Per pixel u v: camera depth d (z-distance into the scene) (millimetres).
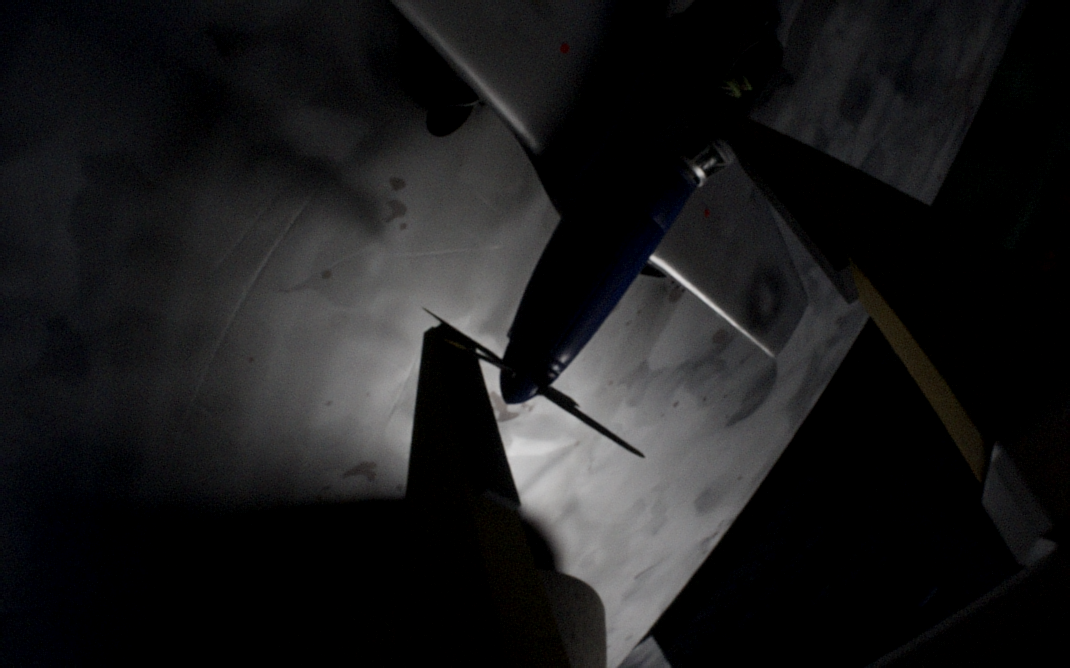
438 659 77
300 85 97
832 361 237
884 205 78
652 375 182
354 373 131
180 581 134
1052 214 1015
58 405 99
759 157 94
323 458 138
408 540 90
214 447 122
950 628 50
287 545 145
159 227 96
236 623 150
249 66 91
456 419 99
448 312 136
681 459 214
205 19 84
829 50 154
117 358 102
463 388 103
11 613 113
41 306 90
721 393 206
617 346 168
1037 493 50
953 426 69
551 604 169
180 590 135
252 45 90
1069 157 922
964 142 1000
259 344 117
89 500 111
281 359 121
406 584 86
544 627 84
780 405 232
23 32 71
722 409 211
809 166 88
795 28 144
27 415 96
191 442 118
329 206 111
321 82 99
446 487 91
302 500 141
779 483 1935
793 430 250
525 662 75
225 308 109
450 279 132
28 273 86
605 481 198
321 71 98
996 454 55
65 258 89
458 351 109
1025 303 62
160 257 98
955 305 67
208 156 95
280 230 108
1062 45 878
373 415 139
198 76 88
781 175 90
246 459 127
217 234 102
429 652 78
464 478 91
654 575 254
